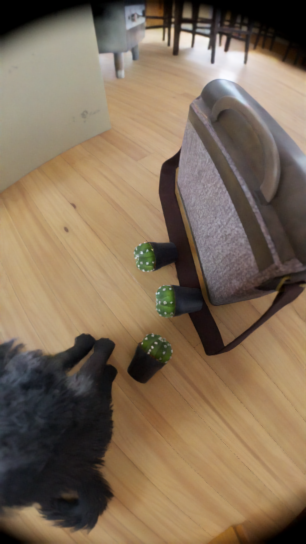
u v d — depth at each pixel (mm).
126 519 240
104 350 328
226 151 207
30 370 148
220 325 361
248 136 179
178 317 368
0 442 89
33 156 474
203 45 1145
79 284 391
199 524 232
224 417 306
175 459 283
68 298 382
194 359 342
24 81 293
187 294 324
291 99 743
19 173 485
